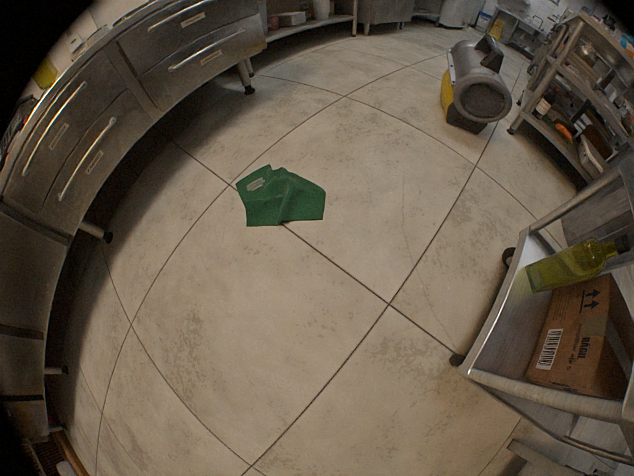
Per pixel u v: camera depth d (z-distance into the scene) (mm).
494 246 594
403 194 627
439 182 645
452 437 451
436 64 940
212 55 378
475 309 545
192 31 236
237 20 316
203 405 457
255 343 513
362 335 526
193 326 515
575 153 573
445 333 529
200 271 556
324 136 685
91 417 340
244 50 453
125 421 390
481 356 371
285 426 459
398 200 621
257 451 432
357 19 910
